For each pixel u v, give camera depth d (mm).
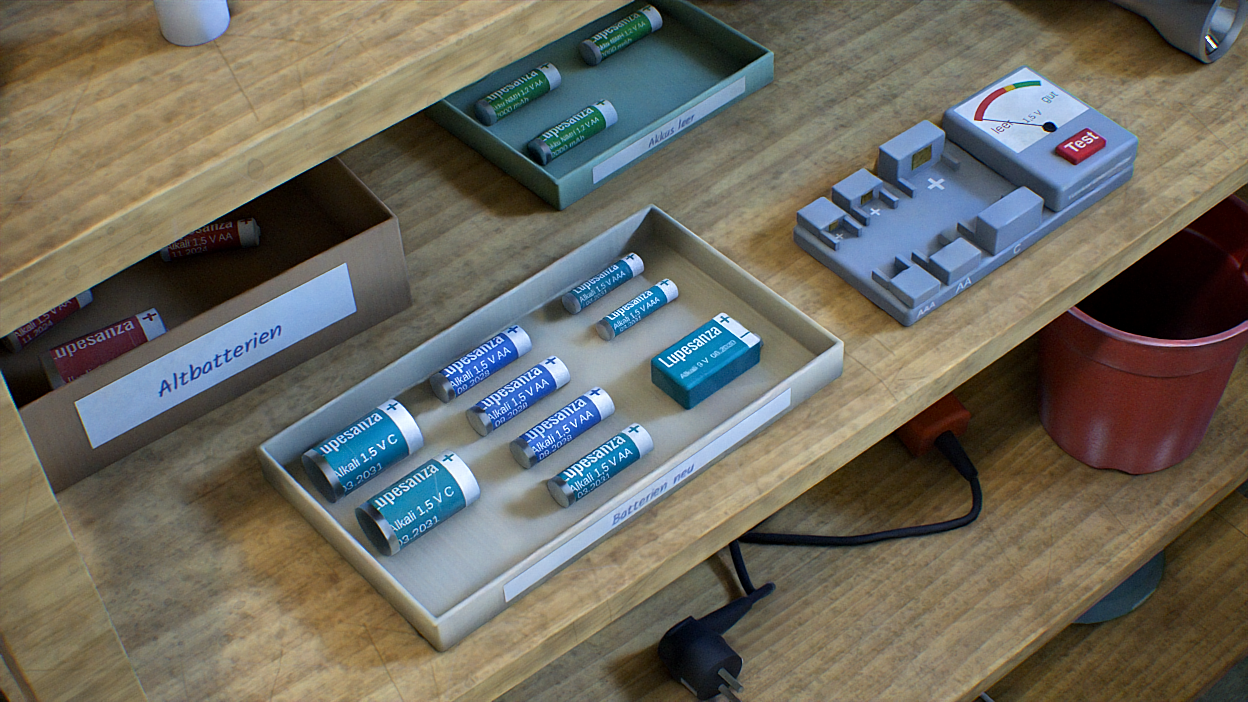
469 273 939
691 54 1043
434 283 936
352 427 838
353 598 810
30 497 550
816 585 1227
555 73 1017
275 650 793
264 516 842
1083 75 1024
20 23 573
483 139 985
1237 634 1589
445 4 566
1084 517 1253
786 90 1023
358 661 788
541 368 871
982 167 959
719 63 1036
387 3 568
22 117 541
